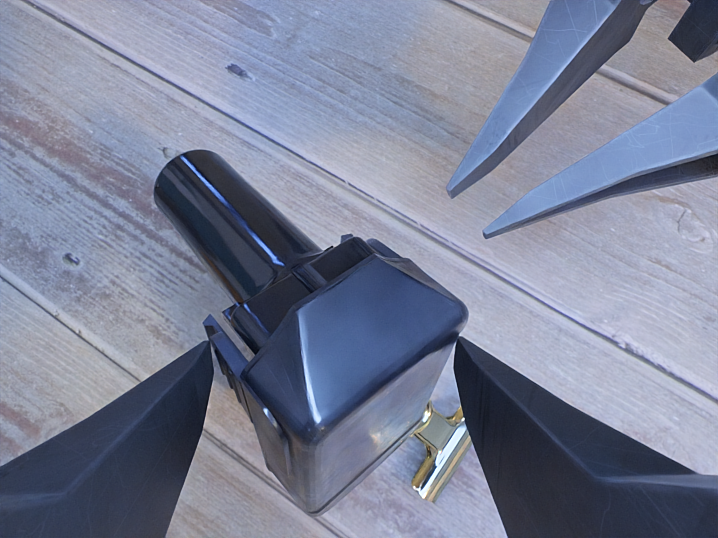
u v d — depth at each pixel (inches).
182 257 9.86
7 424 8.94
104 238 10.06
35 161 10.71
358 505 8.30
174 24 11.80
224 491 8.45
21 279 9.84
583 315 9.20
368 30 11.53
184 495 8.45
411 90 10.95
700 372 8.79
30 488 2.68
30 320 9.55
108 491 3.04
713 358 8.86
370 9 11.73
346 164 10.41
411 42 11.37
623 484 2.53
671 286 9.31
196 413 4.34
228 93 11.10
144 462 3.47
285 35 11.57
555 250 9.62
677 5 11.44
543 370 8.90
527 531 3.58
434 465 8.04
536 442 3.36
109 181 10.48
